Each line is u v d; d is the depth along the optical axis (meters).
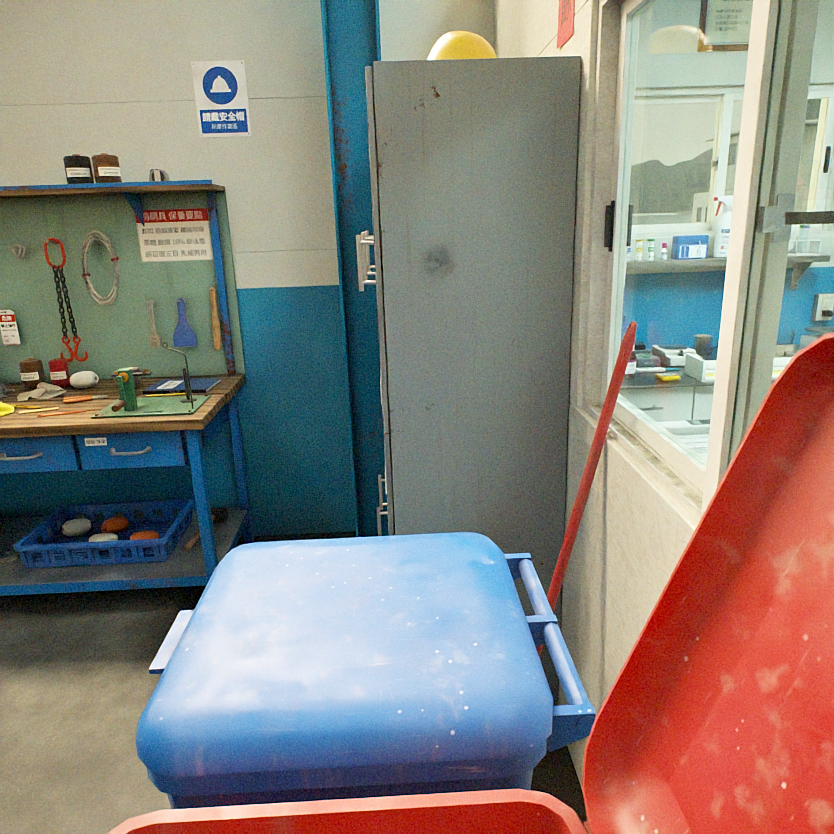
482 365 1.618
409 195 1.496
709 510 0.606
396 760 0.739
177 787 0.747
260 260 2.777
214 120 2.611
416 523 1.736
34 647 2.365
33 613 2.576
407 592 0.981
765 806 0.500
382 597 0.971
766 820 0.495
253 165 2.668
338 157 2.435
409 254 1.534
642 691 0.656
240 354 2.868
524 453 1.690
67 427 2.233
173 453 2.318
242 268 2.784
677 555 1.042
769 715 0.525
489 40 2.571
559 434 1.679
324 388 2.950
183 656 0.865
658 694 0.647
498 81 1.435
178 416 2.281
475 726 0.745
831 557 0.517
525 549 1.771
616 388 1.339
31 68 2.534
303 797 0.777
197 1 2.492
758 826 0.500
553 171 1.494
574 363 1.598
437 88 1.434
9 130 2.594
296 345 2.888
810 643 0.509
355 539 1.166
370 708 0.760
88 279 2.673
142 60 2.542
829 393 0.559
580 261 1.510
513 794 0.679
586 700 0.818
